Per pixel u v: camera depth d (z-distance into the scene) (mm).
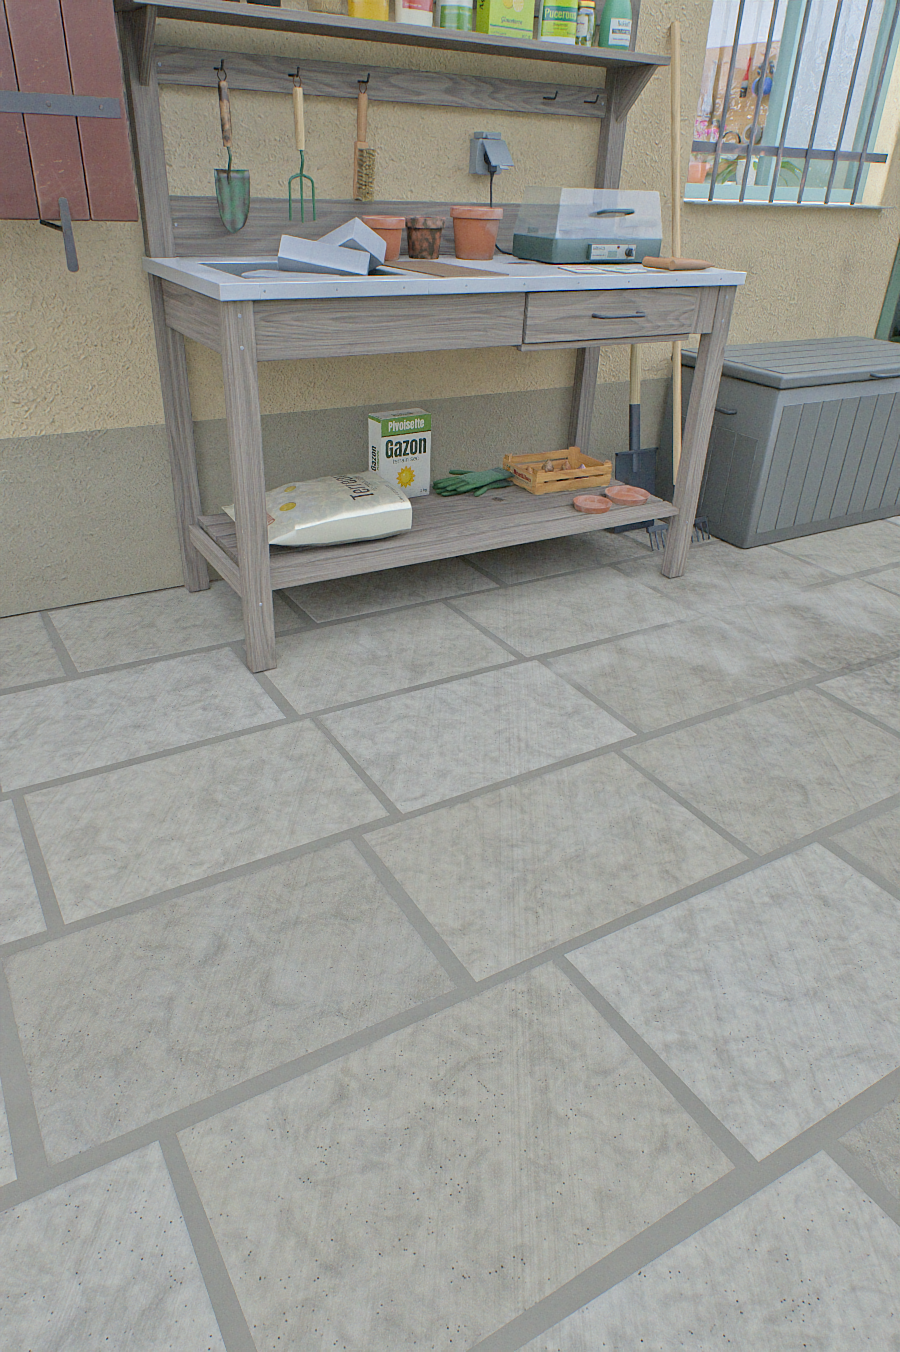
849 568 2887
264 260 2158
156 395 2311
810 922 1489
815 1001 1346
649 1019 1307
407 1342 936
